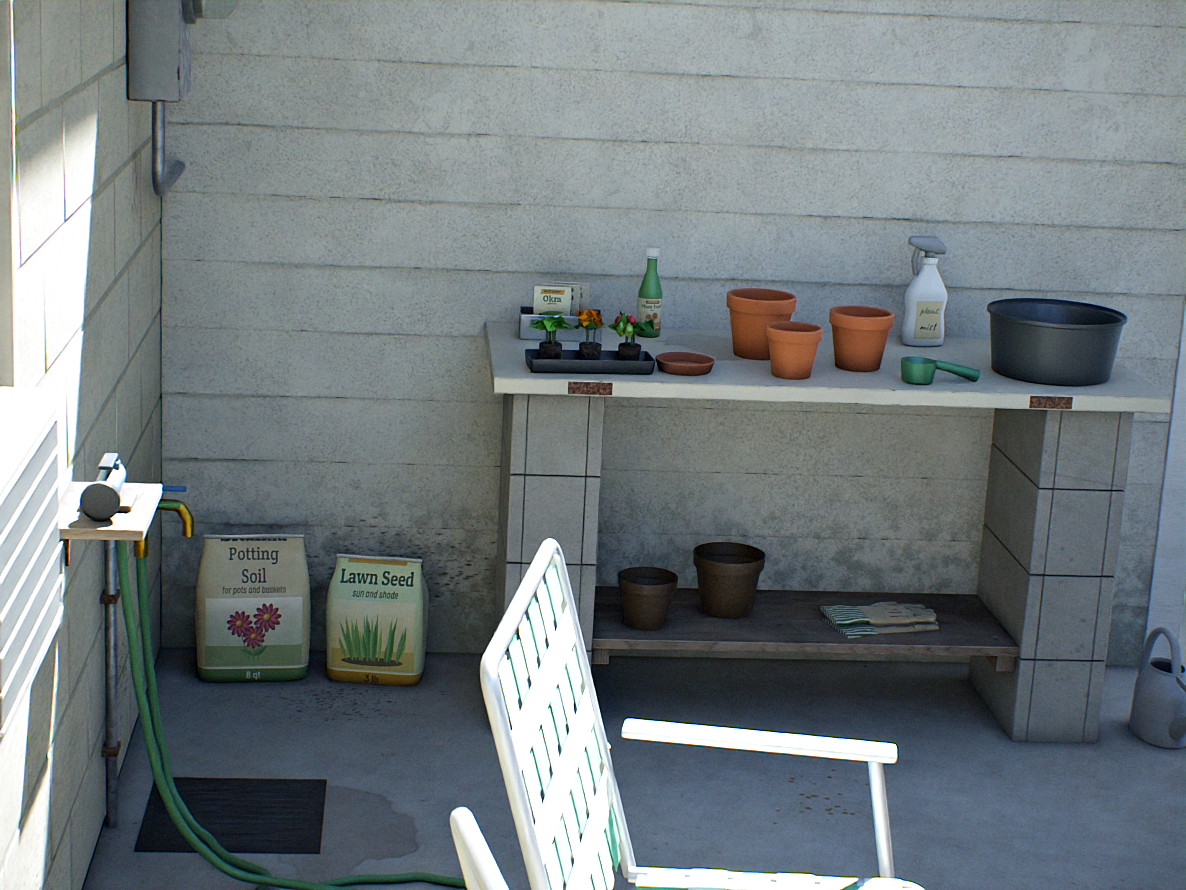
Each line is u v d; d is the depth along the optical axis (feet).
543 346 14.433
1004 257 16.251
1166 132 16.109
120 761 14.165
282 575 15.772
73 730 11.989
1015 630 15.462
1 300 9.722
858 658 16.963
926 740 15.416
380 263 15.867
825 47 15.743
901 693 16.305
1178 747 15.493
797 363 14.531
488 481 16.372
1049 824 14.109
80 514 10.988
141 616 12.829
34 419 8.861
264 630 15.743
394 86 15.565
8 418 8.838
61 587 11.413
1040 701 15.411
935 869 13.366
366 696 15.696
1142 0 15.843
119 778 14.075
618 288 16.078
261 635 15.749
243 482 16.215
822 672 16.660
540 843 8.676
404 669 15.872
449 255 15.897
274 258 15.795
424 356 16.085
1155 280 16.386
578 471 14.701
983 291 16.316
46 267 10.646
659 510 16.531
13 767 10.091
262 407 16.086
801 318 16.241
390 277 15.919
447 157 15.725
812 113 15.858
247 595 15.675
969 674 16.653
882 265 16.185
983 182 16.095
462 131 15.672
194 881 12.703
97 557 12.787
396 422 16.194
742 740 10.192
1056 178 16.136
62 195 11.085
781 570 16.737
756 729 15.456
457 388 16.156
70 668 11.823
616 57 15.632
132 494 11.243
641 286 15.644
